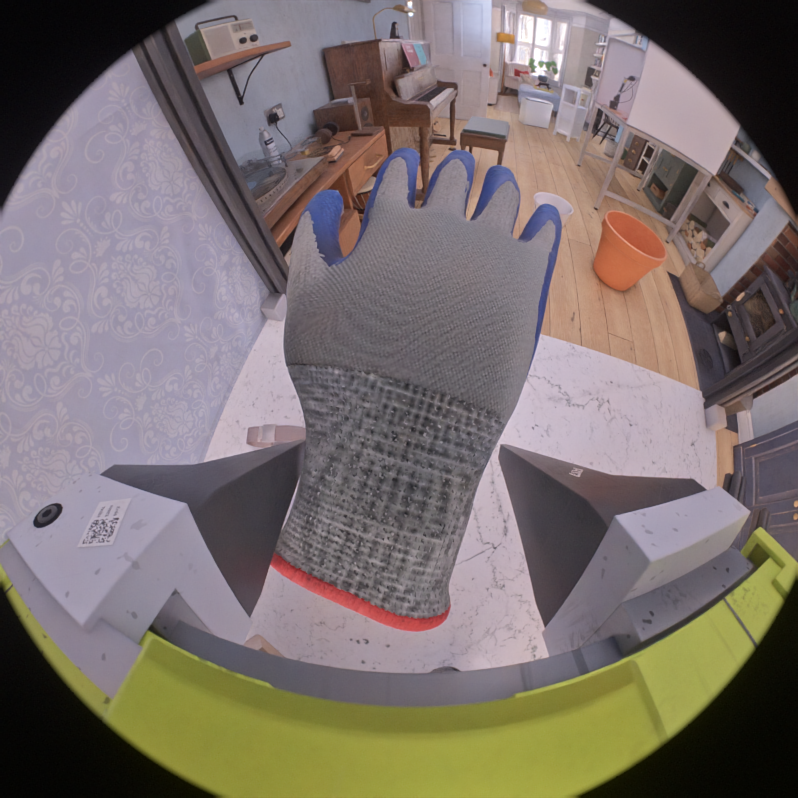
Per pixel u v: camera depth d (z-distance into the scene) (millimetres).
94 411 145
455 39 1538
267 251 282
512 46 2717
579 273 1442
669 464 239
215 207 212
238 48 326
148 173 124
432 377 85
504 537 241
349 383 86
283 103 791
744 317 847
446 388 85
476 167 2019
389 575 73
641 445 254
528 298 94
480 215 113
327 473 82
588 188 1879
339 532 76
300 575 72
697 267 1209
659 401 270
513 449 87
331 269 99
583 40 1654
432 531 77
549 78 3233
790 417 499
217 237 232
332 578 72
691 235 1361
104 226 110
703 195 1102
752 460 725
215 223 221
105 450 159
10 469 63
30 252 58
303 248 104
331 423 85
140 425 198
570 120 2160
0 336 51
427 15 1247
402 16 1016
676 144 781
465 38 1494
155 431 218
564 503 50
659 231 1636
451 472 82
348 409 84
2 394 58
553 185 1877
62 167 50
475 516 252
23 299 64
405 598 72
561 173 1990
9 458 63
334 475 82
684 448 242
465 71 1988
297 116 920
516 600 215
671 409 263
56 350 102
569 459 261
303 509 81
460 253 94
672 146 818
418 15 1272
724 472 881
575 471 60
